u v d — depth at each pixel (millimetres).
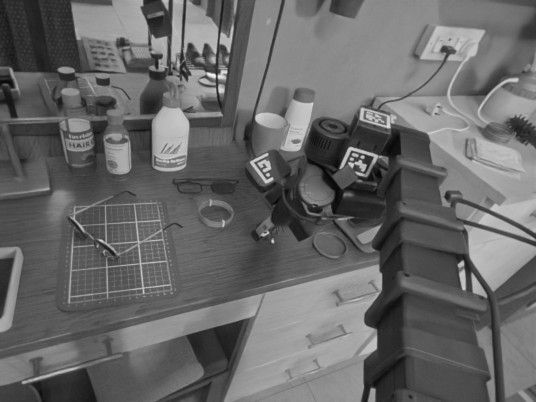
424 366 186
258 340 830
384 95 1055
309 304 794
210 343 843
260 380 1057
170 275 601
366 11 841
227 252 664
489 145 886
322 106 995
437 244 256
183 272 614
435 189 319
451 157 849
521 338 1571
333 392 1252
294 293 725
